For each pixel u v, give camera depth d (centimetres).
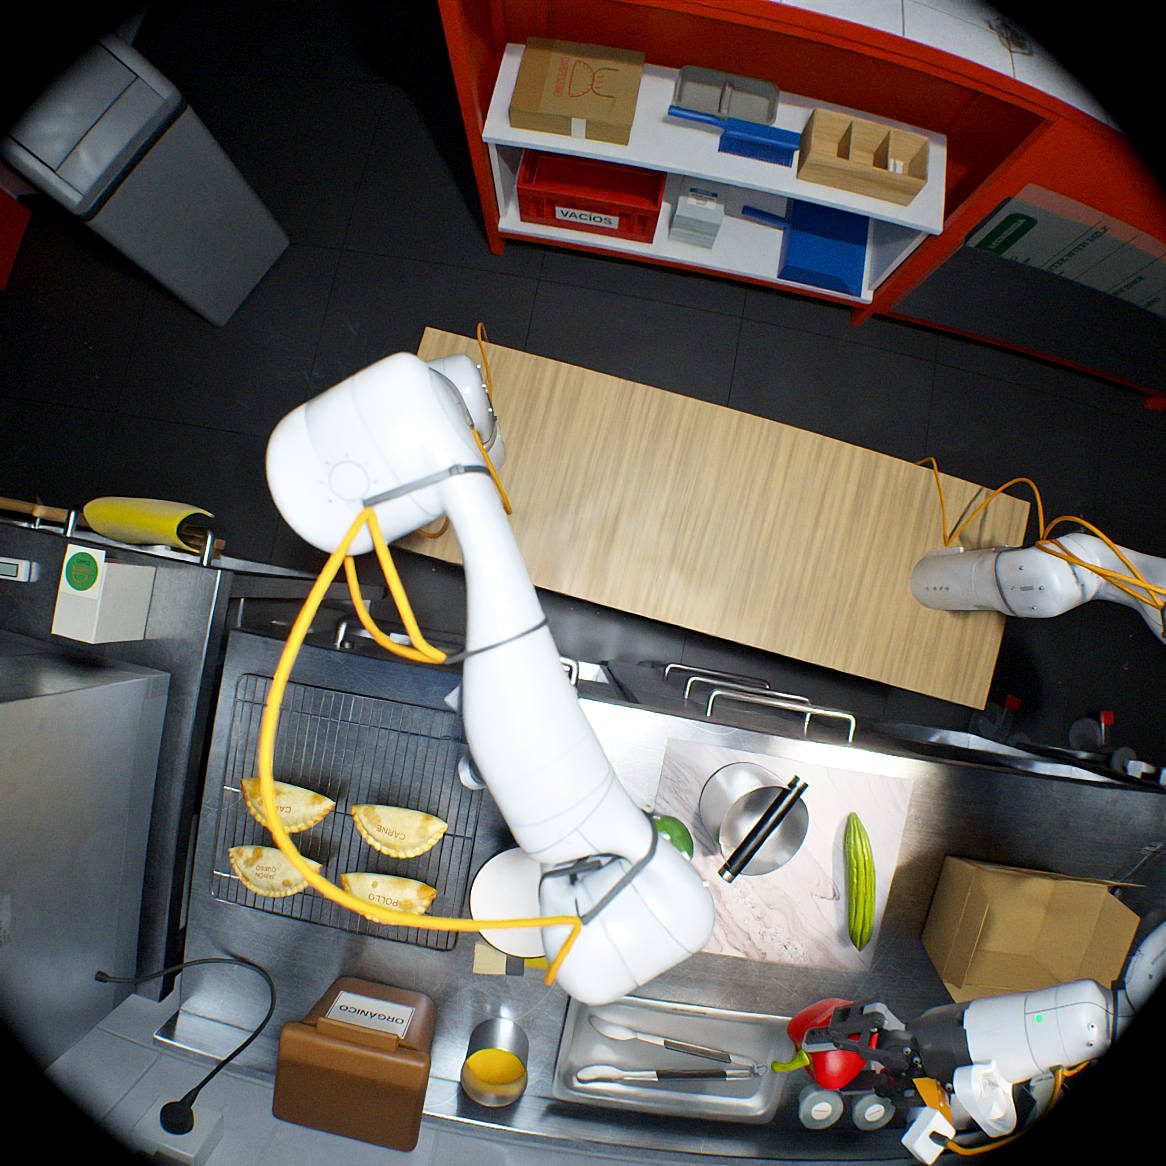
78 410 176.2
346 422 31.3
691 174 127.9
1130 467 174.7
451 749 83.1
